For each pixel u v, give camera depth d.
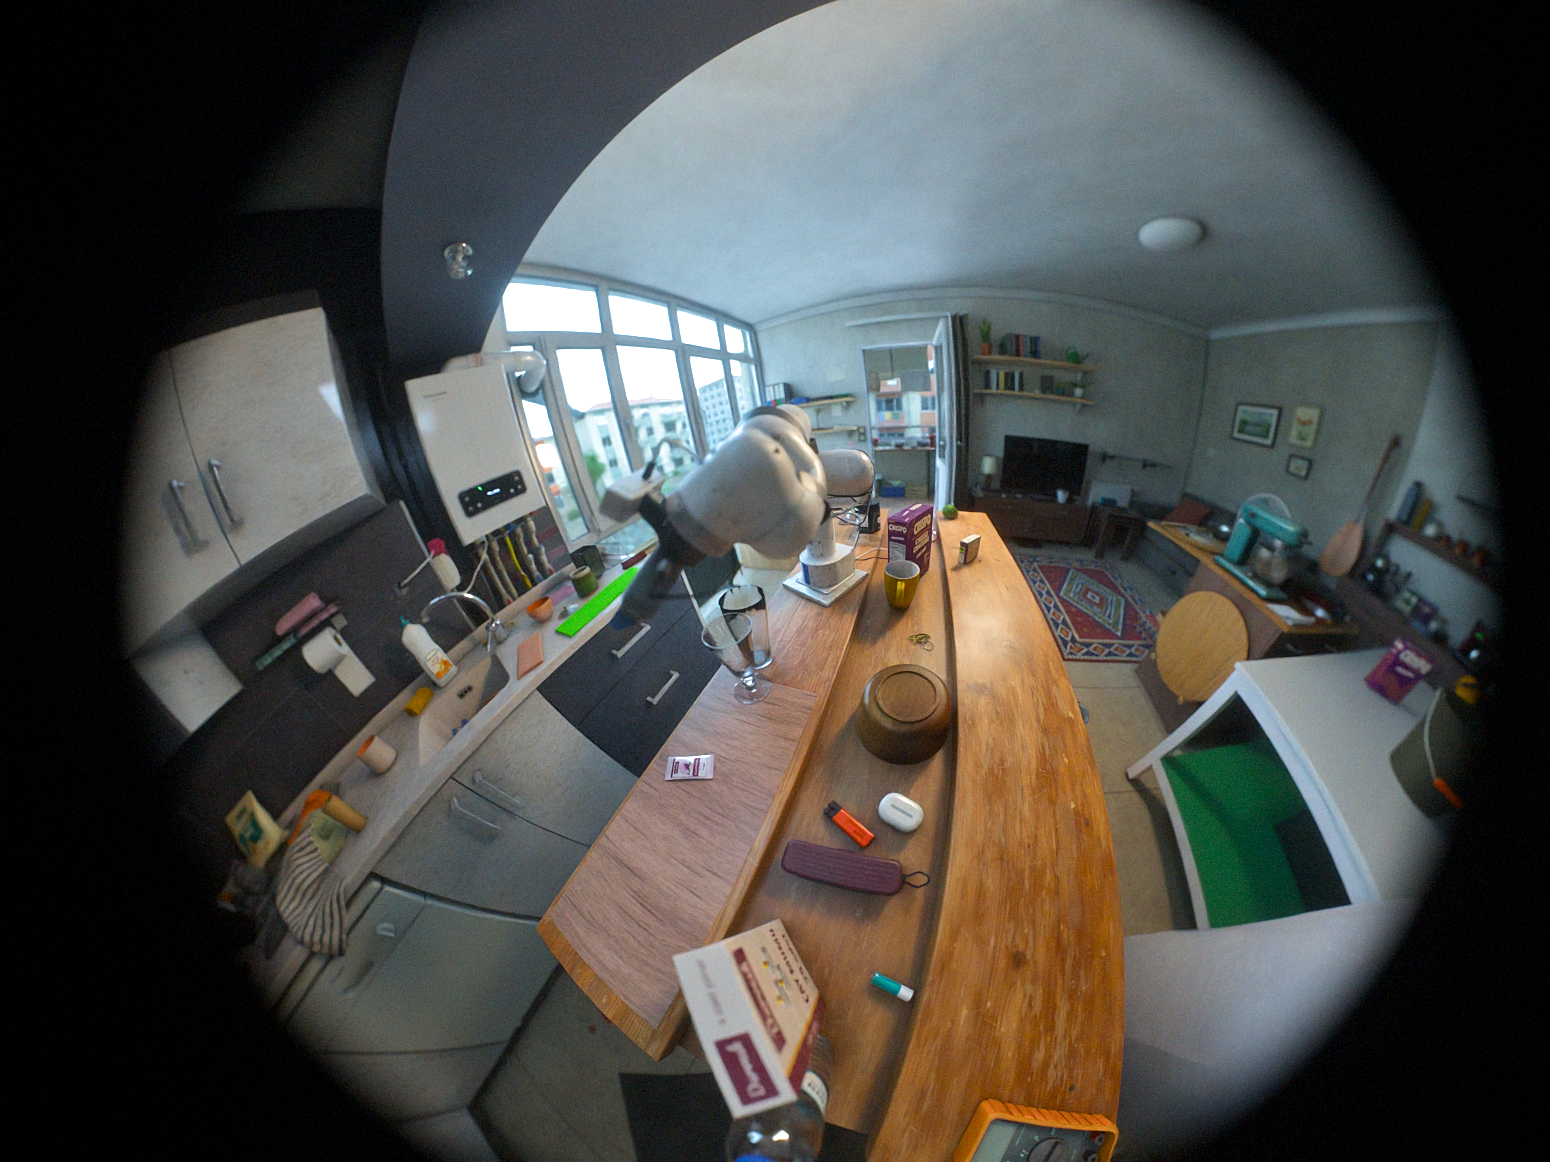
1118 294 0.866
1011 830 0.211
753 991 0.067
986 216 0.660
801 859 0.239
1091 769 0.229
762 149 0.360
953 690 0.445
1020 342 1.582
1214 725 0.410
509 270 0.274
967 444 2.398
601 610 0.688
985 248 0.956
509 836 0.299
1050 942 0.085
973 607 0.592
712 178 0.467
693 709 0.455
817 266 1.372
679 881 0.206
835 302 2.026
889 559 0.723
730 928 0.164
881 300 1.922
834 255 1.235
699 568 2.004
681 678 0.996
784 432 0.271
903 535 0.656
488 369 0.474
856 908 0.194
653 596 0.182
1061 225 0.515
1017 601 0.577
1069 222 0.468
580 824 0.501
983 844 0.209
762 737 0.399
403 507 0.328
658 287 1.224
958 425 2.267
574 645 0.576
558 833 0.427
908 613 0.666
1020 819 0.218
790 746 0.381
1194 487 1.305
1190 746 0.494
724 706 0.458
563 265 0.636
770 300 1.863
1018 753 0.294
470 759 0.281
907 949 0.140
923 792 0.313
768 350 2.565
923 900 0.187
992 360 1.846
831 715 0.458
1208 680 0.440
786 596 0.745
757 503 0.208
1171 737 0.434
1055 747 0.280
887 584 0.655
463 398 0.429
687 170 0.391
